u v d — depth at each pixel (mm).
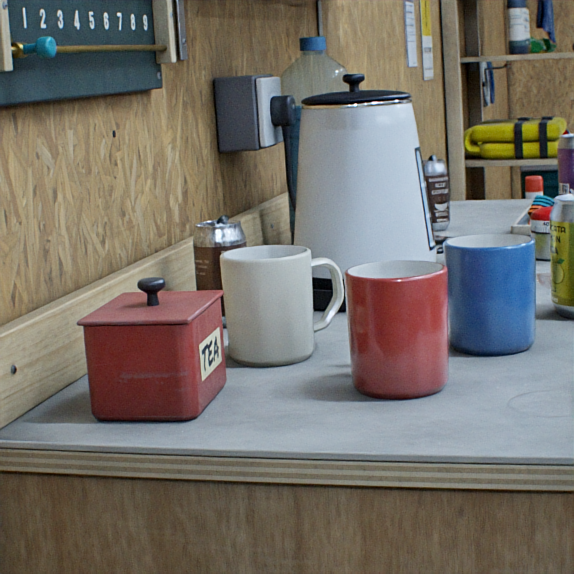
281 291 975
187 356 840
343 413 847
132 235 1156
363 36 2291
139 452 803
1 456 834
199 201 1349
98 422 862
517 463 733
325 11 1976
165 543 825
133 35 1120
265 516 800
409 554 777
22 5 901
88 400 923
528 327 980
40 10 930
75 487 836
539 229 1398
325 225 1196
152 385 845
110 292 1054
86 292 1009
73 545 847
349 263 1188
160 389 845
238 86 1388
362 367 877
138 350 842
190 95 1322
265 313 977
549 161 3442
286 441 792
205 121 1372
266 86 1401
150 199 1203
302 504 791
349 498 781
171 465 798
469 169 4084
